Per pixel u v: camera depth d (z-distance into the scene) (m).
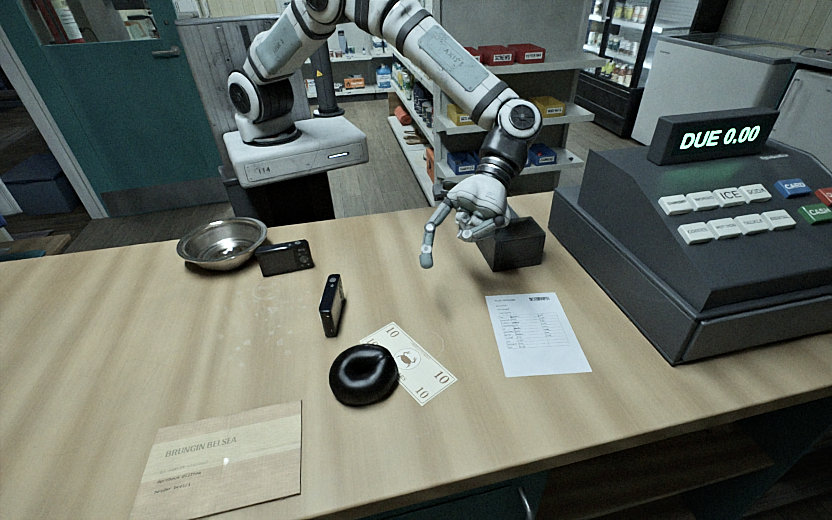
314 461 0.489
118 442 0.512
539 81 2.313
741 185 0.633
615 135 4.040
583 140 3.942
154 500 0.451
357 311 0.698
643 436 0.519
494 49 2.097
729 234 0.564
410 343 0.637
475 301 0.714
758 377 0.576
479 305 0.706
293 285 0.757
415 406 0.547
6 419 0.541
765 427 0.917
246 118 0.959
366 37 5.083
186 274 0.789
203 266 0.778
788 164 0.669
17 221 2.841
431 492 0.472
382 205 2.947
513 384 0.573
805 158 0.681
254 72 0.881
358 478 0.472
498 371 0.592
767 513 1.281
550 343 0.633
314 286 0.754
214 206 2.973
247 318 0.688
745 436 0.958
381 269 0.793
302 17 0.744
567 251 0.832
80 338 0.657
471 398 0.556
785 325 0.588
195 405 0.553
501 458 0.488
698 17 3.428
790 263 0.553
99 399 0.563
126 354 0.628
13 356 0.628
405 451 0.497
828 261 0.560
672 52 3.265
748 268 0.544
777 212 0.593
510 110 0.625
